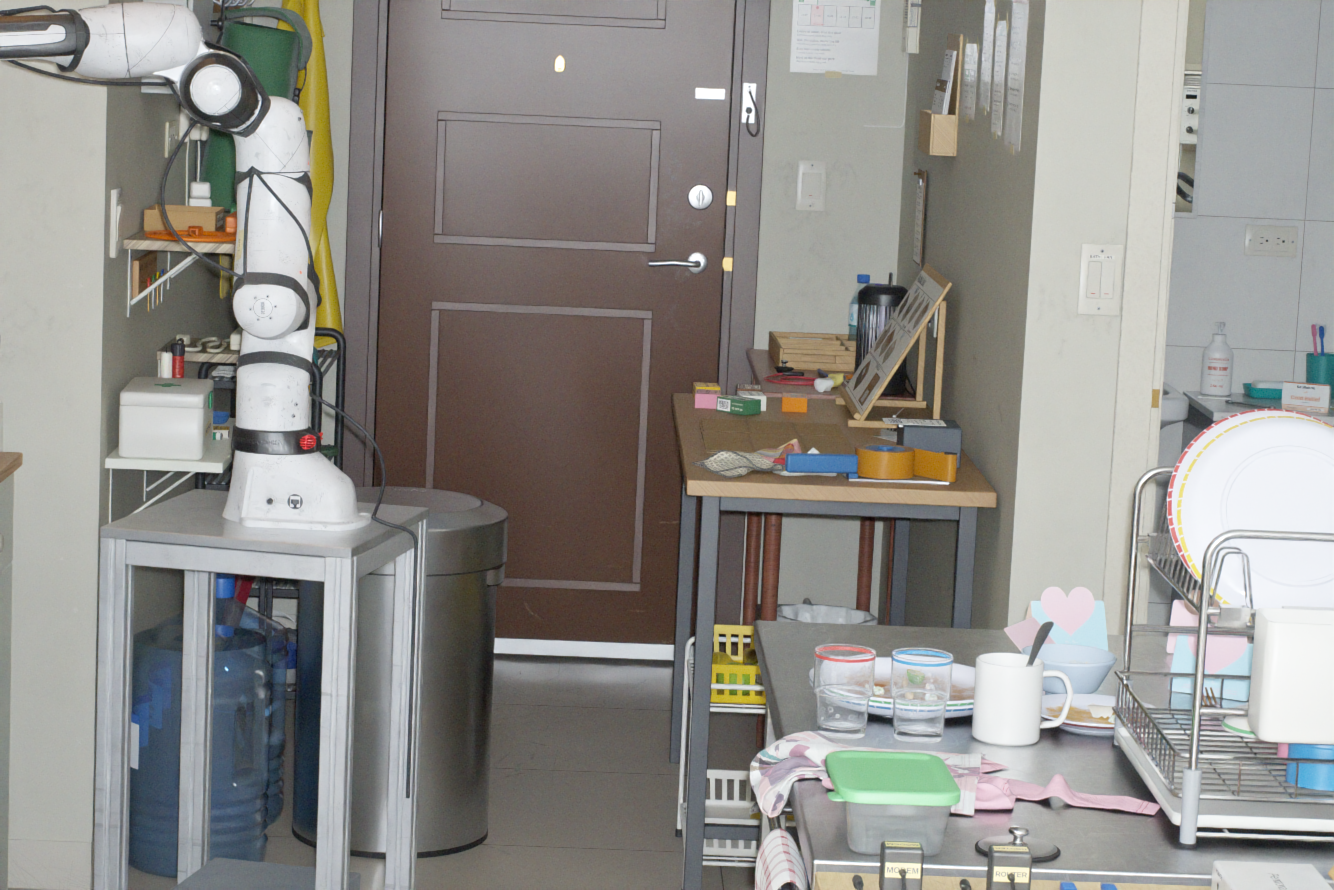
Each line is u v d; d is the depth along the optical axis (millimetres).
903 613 6736
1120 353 5341
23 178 5470
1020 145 5508
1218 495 3326
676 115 7569
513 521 7704
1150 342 5339
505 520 5999
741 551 7714
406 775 4947
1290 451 3347
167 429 5613
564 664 7710
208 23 6067
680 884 5860
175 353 5994
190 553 4604
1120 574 5396
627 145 7577
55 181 5472
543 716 7153
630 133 7573
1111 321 5344
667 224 7607
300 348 4747
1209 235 7135
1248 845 3266
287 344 4746
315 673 5950
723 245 7618
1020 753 3622
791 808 3545
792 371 7075
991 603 5640
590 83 7554
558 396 7662
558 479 7691
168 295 6361
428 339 7635
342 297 7616
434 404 7654
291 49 6673
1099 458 5378
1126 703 3577
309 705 5973
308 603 5958
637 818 6312
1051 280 5332
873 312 6918
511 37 7534
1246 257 7144
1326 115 7102
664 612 7744
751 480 5558
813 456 5589
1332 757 3296
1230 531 3206
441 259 7608
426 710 5912
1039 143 5298
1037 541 5397
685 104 7566
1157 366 5355
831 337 7581
